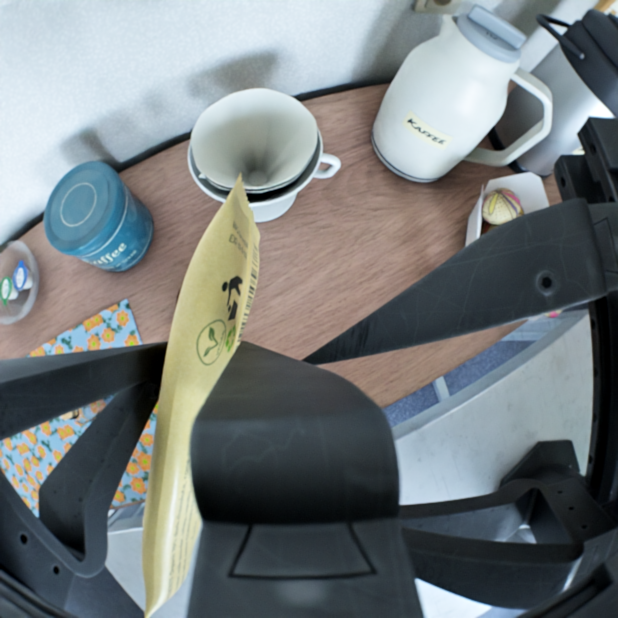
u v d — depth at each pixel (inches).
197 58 11.58
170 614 12.03
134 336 15.10
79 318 14.86
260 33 11.57
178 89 13.04
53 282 14.83
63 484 2.05
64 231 10.74
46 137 10.50
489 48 8.02
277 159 14.60
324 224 16.76
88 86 9.54
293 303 16.19
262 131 13.77
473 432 15.13
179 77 12.26
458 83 10.06
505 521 3.02
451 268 2.46
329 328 16.25
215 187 12.93
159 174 16.11
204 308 3.21
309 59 14.75
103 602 39.17
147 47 9.44
